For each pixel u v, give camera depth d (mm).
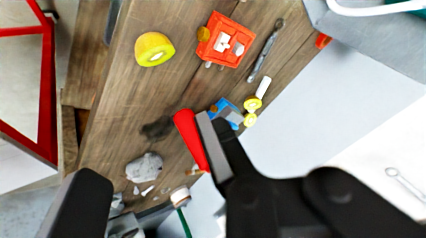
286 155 656
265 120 723
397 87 465
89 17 743
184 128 387
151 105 352
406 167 446
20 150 270
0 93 905
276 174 678
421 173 428
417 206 430
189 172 743
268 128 712
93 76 935
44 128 383
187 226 1018
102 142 355
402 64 337
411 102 446
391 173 464
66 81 882
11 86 908
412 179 438
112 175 467
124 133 370
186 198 860
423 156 428
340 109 548
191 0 243
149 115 371
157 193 776
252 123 641
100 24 782
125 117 338
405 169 447
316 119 593
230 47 320
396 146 460
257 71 444
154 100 346
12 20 741
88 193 71
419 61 322
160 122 409
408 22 335
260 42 389
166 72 311
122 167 464
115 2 752
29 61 872
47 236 52
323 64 588
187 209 1040
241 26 300
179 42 281
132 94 307
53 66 543
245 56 397
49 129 383
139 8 216
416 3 279
